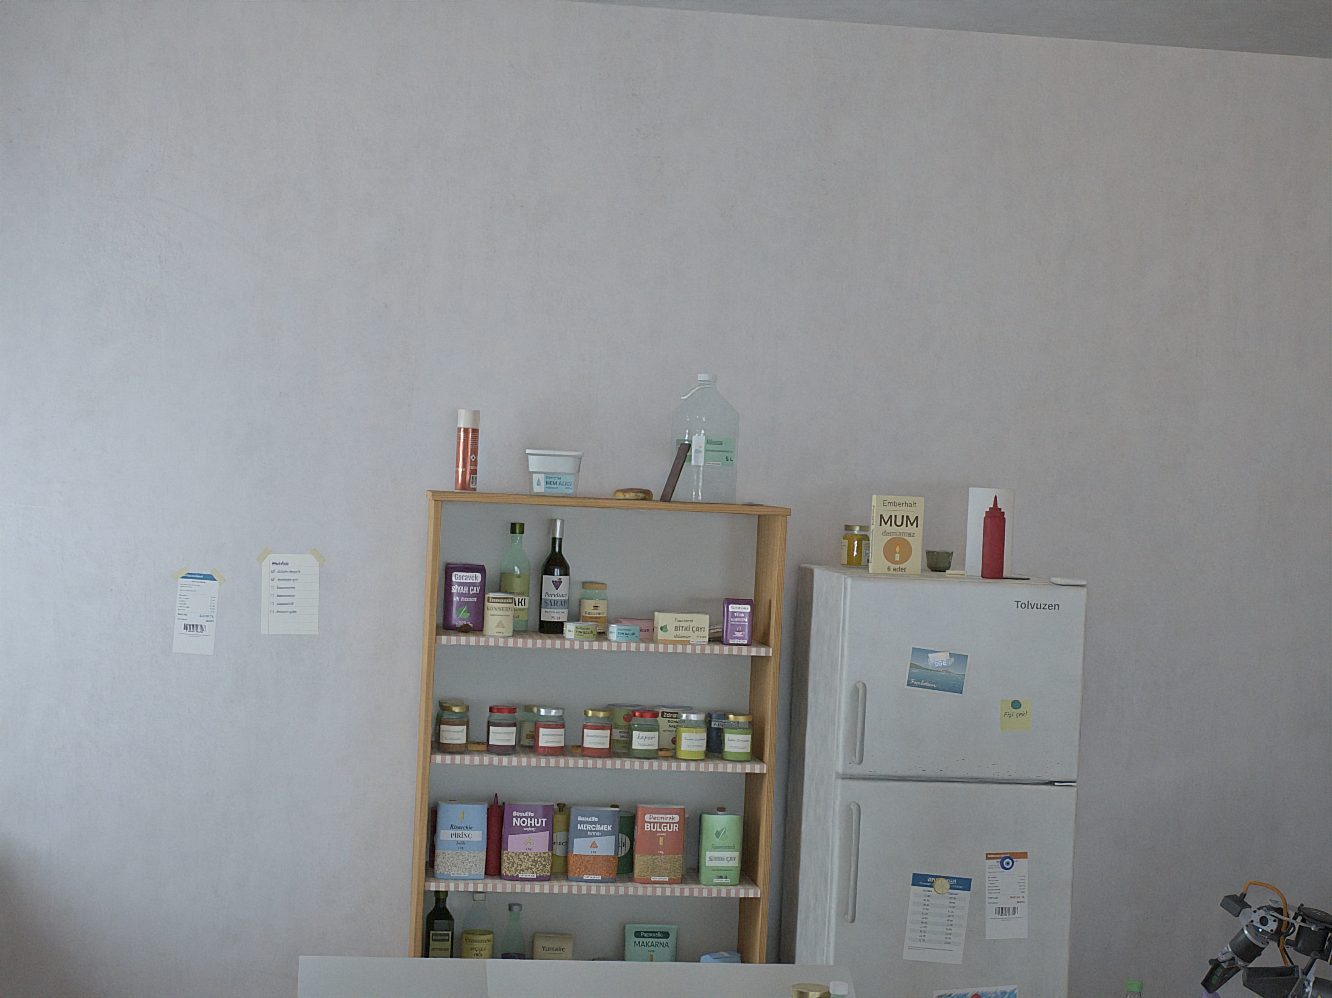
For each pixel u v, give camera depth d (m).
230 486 6.189
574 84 6.290
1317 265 6.589
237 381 6.185
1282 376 6.582
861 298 6.411
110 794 6.165
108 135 6.125
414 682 6.268
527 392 6.291
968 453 6.463
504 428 6.285
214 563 6.188
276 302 6.194
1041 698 5.757
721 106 6.346
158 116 6.142
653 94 6.320
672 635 6.059
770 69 6.362
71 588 6.139
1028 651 5.750
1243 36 6.325
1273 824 6.609
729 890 6.062
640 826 6.073
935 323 6.441
